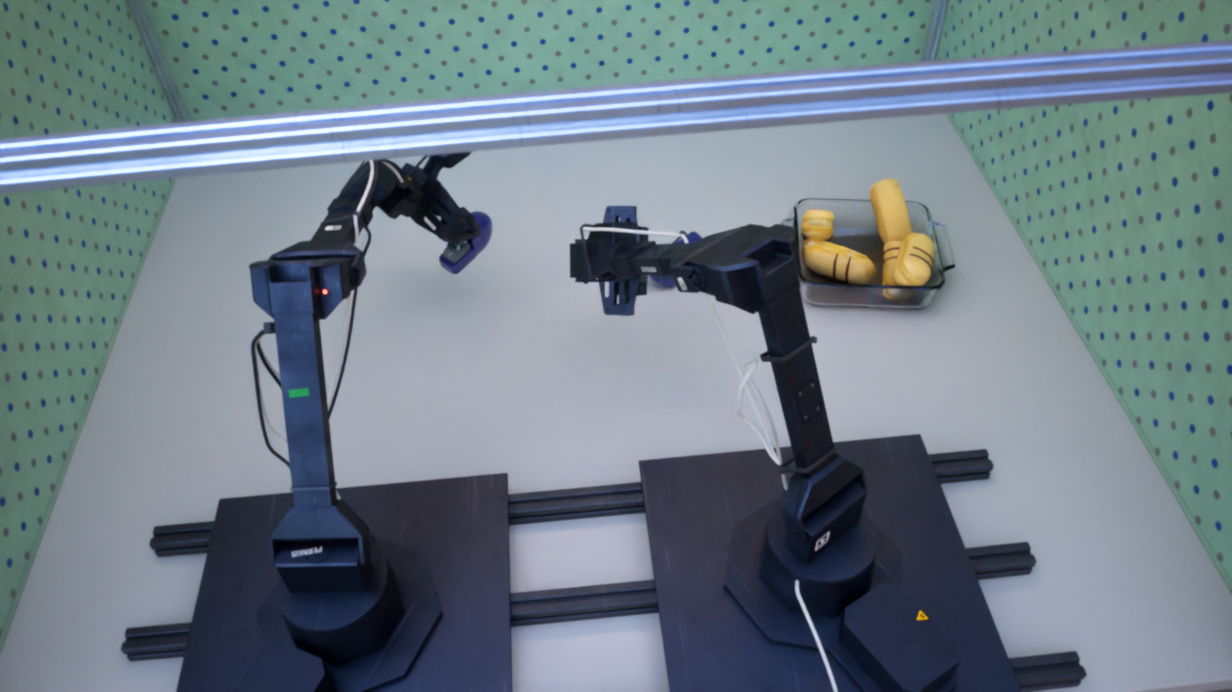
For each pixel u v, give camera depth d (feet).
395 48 5.866
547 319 4.936
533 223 5.484
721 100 1.519
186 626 3.693
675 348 4.758
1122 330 4.332
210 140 1.493
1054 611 3.700
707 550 3.819
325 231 3.620
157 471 4.352
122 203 5.183
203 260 5.378
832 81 1.535
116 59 5.247
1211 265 3.675
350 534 3.304
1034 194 5.040
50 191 4.447
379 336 4.900
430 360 4.768
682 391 4.562
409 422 4.496
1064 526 3.962
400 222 5.540
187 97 5.976
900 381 4.550
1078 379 4.513
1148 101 3.976
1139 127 4.058
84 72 4.869
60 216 4.520
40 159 1.487
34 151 1.492
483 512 3.986
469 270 5.225
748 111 1.555
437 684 3.474
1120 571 3.806
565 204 5.594
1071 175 4.650
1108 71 1.538
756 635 3.558
